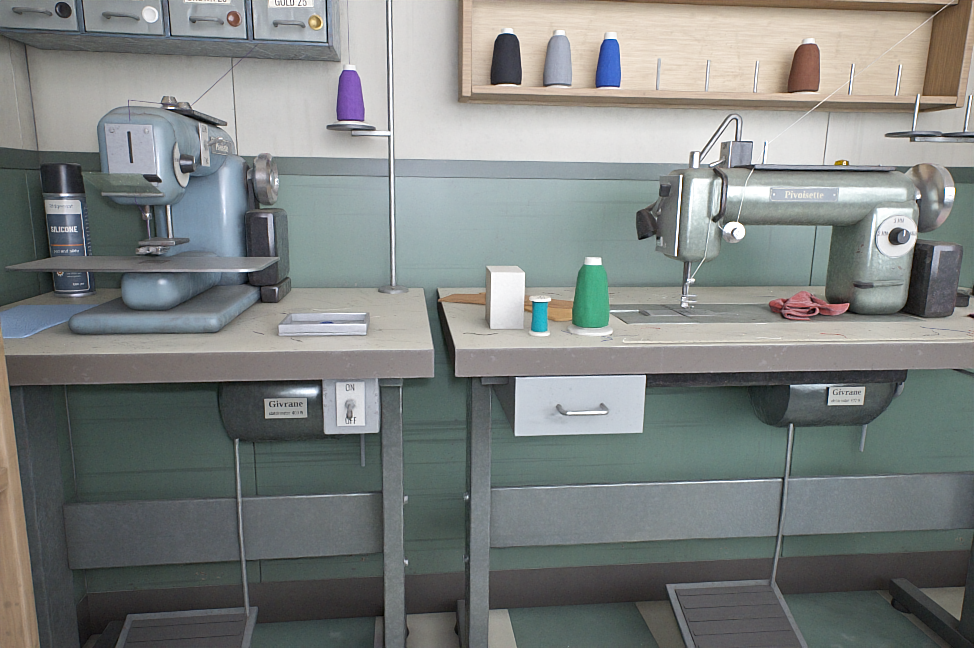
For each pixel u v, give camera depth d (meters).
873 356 0.956
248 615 1.266
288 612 1.542
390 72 1.279
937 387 1.614
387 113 1.357
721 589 1.367
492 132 1.387
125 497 1.451
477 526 1.193
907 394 1.609
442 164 1.386
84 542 1.197
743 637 1.287
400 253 1.414
